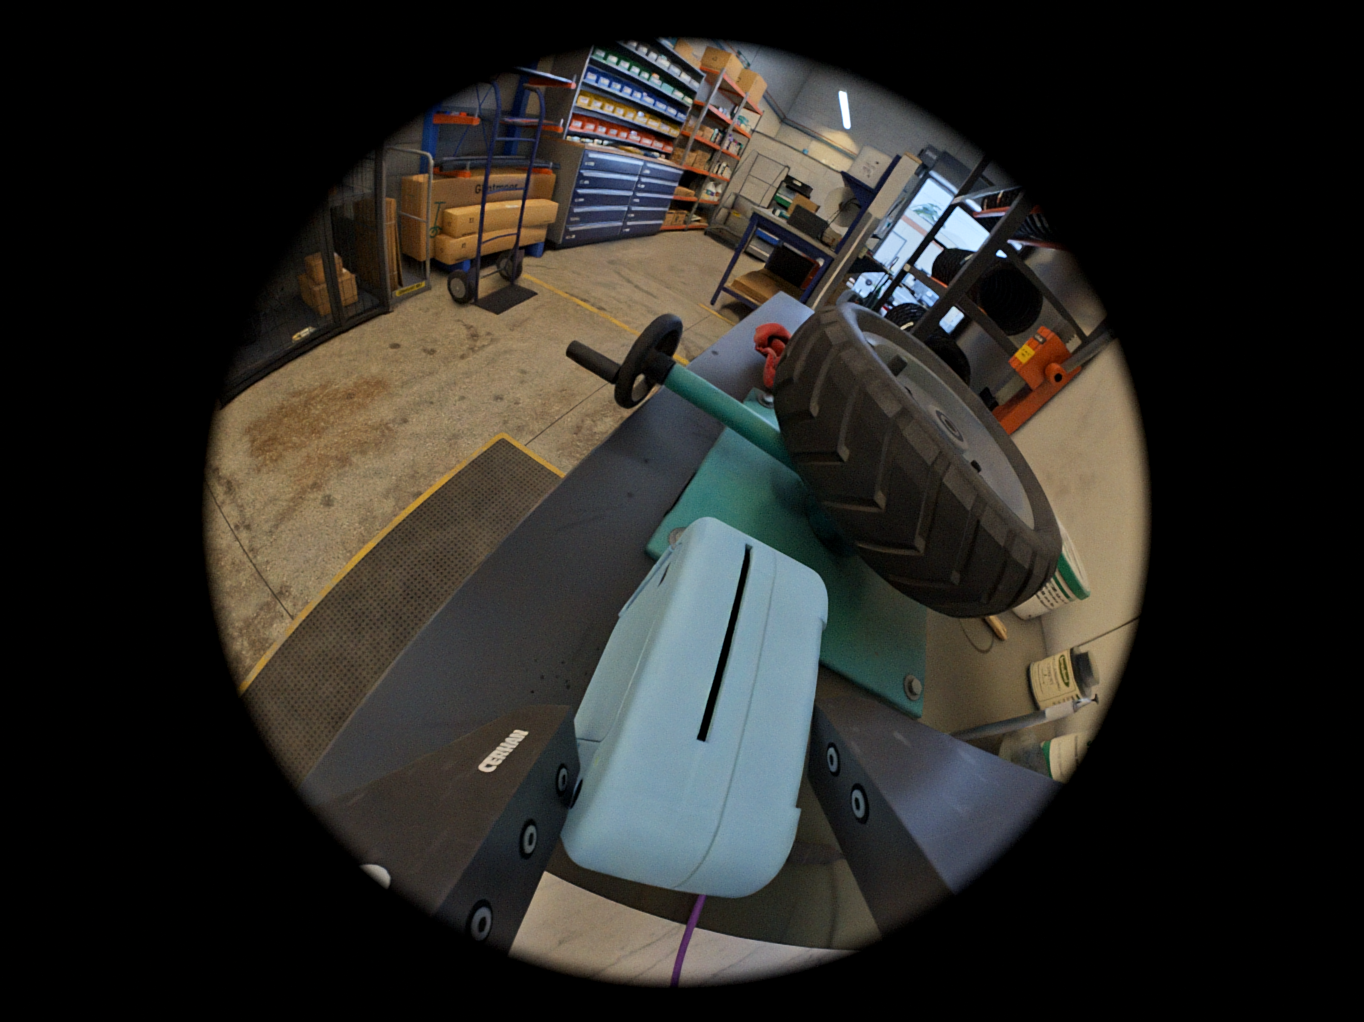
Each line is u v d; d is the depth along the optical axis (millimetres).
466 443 1242
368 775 107
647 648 83
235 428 824
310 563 791
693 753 65
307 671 641
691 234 4320
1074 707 130
